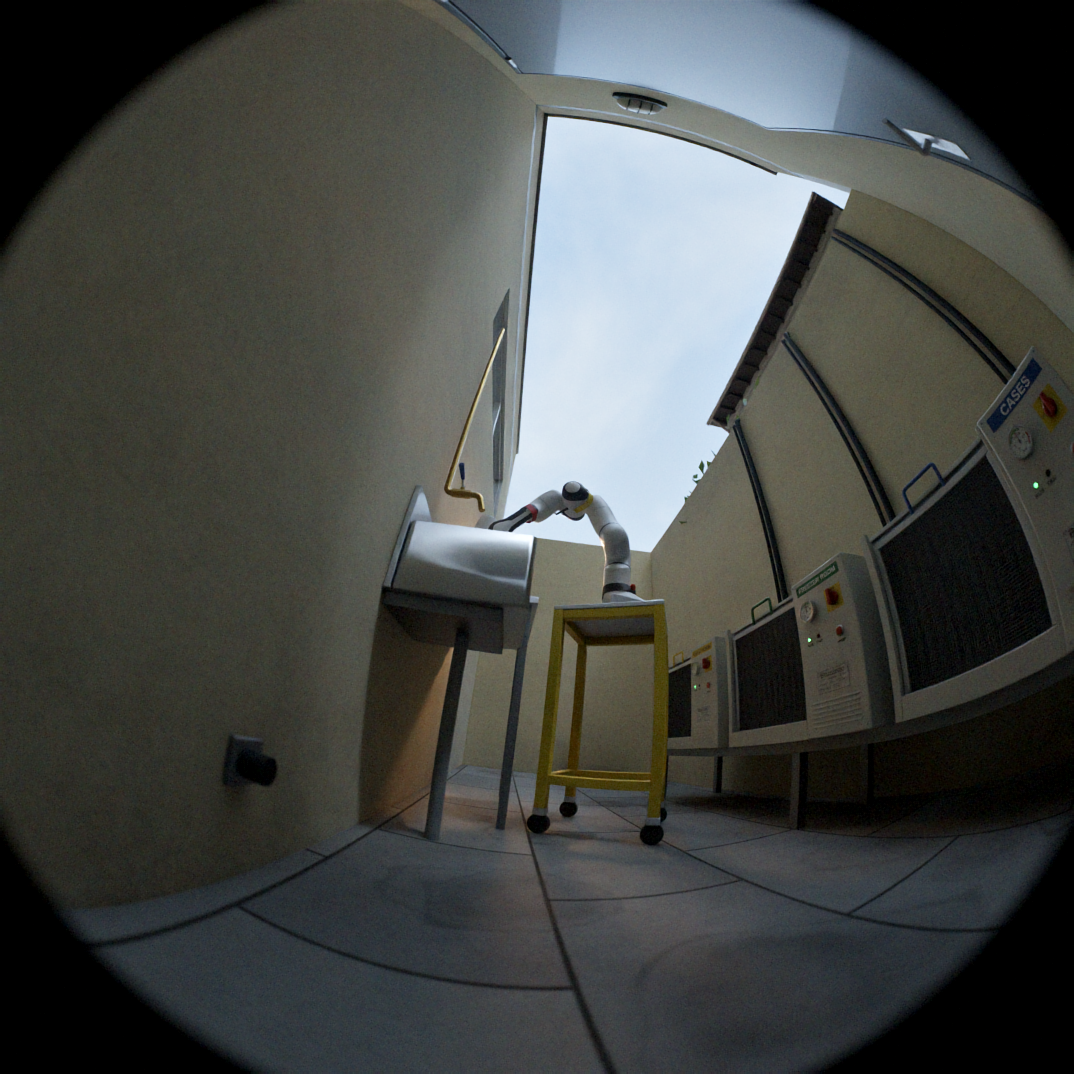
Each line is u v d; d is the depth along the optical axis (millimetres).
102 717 137
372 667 828
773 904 313
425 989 160
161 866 132
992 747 354
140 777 161
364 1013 96
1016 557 279
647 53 278
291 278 320
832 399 1357
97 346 111
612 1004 151
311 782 508
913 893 142
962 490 437
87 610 141
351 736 701
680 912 364
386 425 745
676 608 3242
